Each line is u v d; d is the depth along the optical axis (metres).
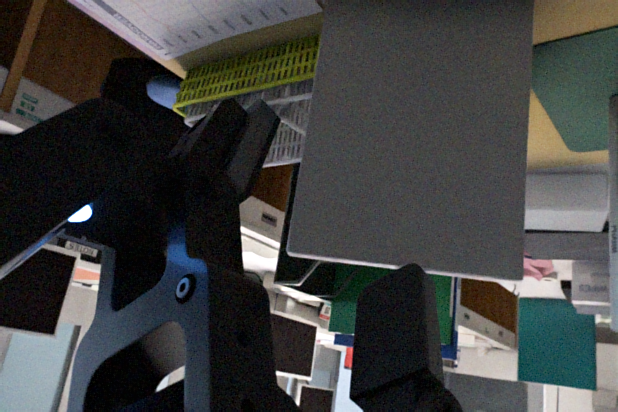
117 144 0.084
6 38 1.685
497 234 0.548
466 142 0.584
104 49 2.480
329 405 4.624
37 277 2.012
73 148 0.077
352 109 0.619
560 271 1.746
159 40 0.819
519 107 0.587
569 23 0.659
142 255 0.100
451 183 0.572
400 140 0.597
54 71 2.288
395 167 0.588
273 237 2.425
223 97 0.815
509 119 0.584
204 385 0.068
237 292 0.079
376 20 0.650
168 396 0.072
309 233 0.580
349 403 9.599
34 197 0.068
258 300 0.082
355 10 0.660
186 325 0.075
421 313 0.137
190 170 0.094
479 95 0.598
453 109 0.598
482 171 0.571
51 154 0.073
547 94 0.802
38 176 0.070
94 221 0.092
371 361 0.138
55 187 0.071
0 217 0.063
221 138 0.116
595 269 1.598
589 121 0.855
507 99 0.592
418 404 0.119
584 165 1.016
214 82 0.839
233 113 0.125
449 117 0.596
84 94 2.386
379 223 0.571
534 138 0.937
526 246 1.449
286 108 0.943
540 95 0.807
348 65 0.638
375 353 0.139
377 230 0.569
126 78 1.665
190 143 0.111
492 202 0.559
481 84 0.602
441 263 0.548
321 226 0.580
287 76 0.747
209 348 0.070
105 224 0.093
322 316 3.926
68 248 2.305
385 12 0.652
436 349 0.133
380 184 0.585
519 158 0.569
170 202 0.092
